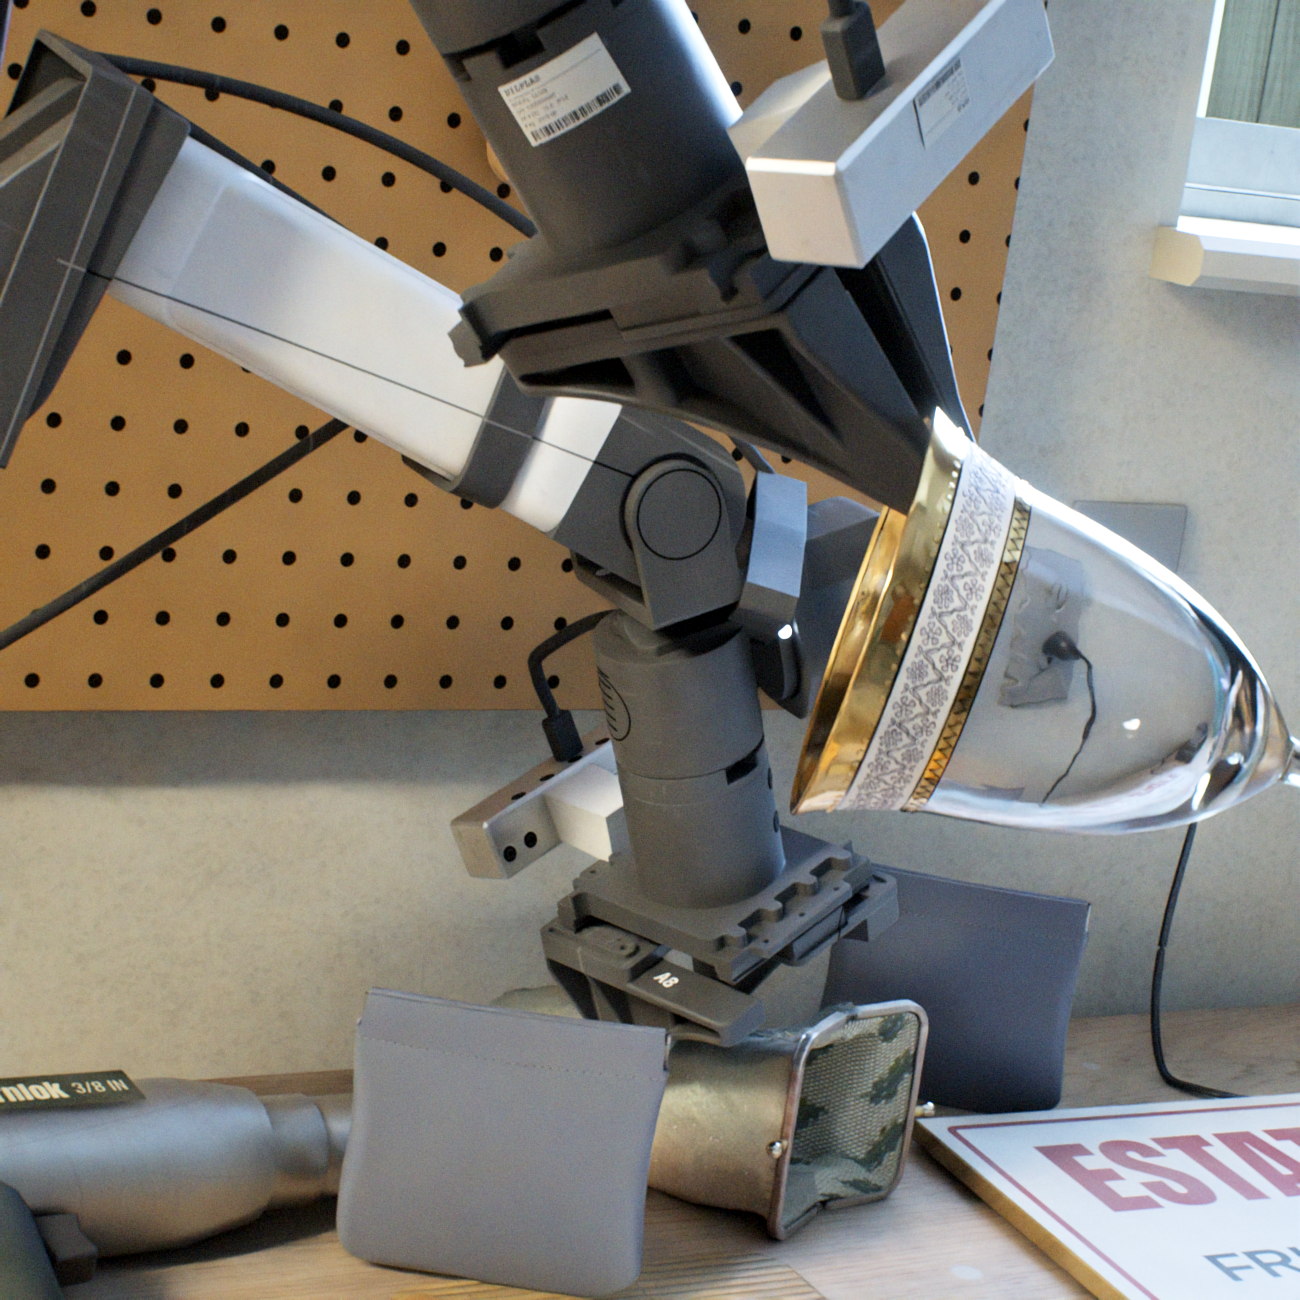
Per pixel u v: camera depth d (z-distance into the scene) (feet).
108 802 3.693
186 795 3.744
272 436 3.589
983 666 2.007
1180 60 4.209
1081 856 4.522
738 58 3.768
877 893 3.433
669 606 3.152
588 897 3.444
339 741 3.832
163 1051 3.826
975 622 2.003
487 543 3.776
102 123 2.750
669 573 3.141
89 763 3.666
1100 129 4.172
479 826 3.507
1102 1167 3.814
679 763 3.270
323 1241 3.365
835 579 3.306
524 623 3.835
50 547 3.486
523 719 3.961
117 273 2.839
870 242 1.912
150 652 3.586
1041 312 4.207
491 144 2.151
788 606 3.178
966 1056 4.026
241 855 3.806
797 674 3.332
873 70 1.936
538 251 2.228
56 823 3.666
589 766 3.603
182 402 3.520
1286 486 4.527
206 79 3.123
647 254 2.076
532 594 3.829
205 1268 3.255
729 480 3.163
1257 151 4.780
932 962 4.012
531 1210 3.246
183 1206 3.213
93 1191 3.137
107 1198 3.149
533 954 4.071
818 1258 3.506
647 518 3.113
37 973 3.708
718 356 2.224
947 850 4.387
